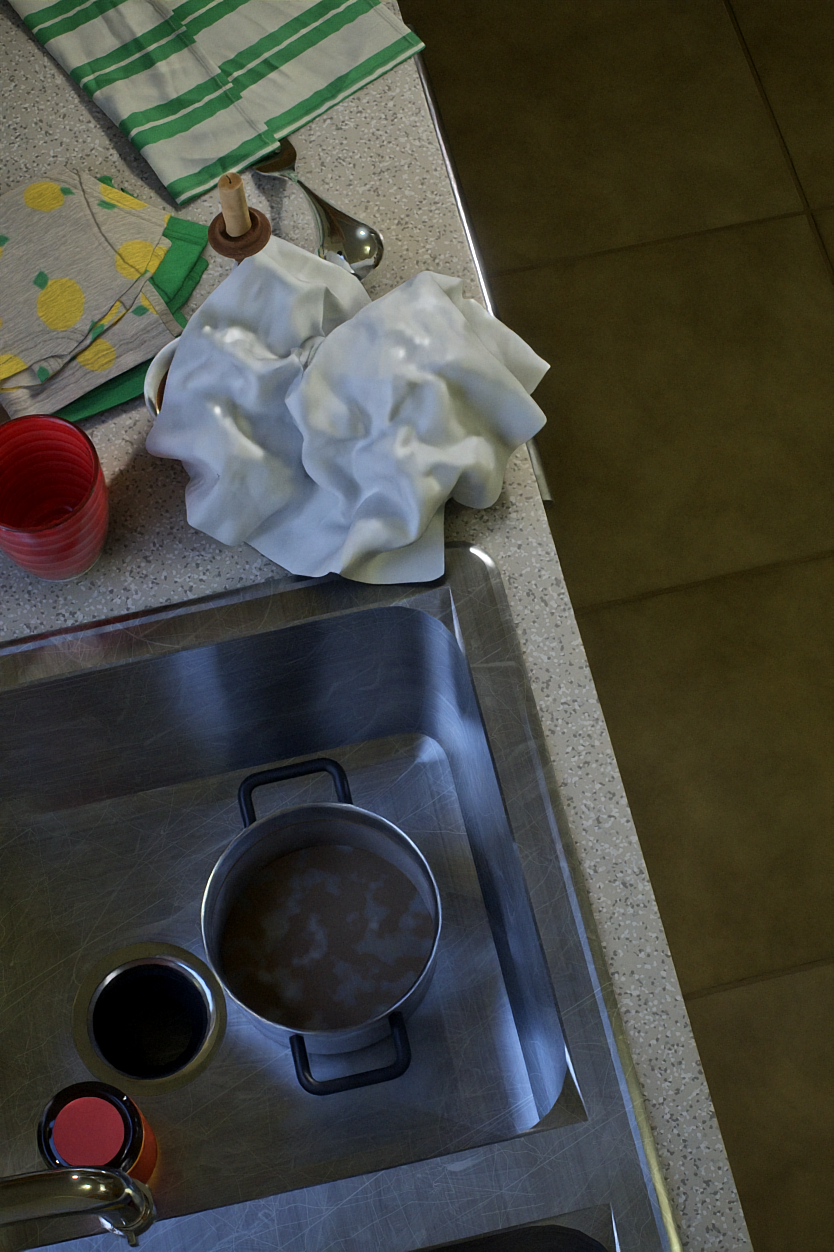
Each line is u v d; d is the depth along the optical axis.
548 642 1.408
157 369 1.435
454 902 1.537
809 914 2.273
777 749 2.352
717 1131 1.273
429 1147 1.465
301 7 1.631
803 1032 2.220
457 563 1.428
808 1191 2.151
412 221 1.547
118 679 1.422
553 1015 1.324
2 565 1.438
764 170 2.672
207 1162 1.463
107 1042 1.521
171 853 1.556
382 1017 1.434
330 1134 1.470
